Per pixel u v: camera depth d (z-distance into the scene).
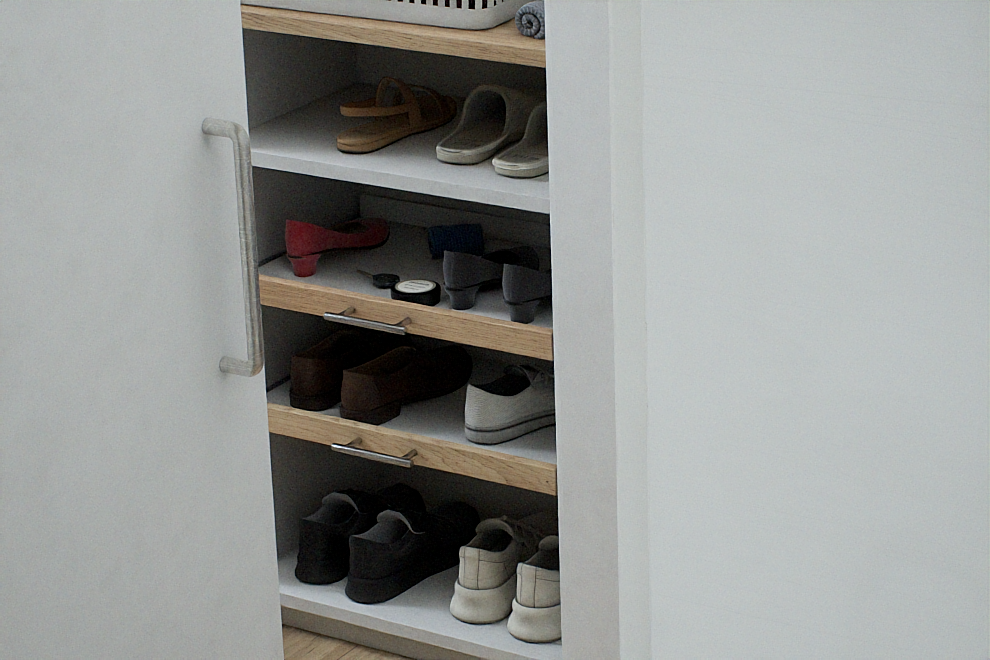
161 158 2.567
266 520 2.808
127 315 2.561
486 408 3.957
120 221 2.530
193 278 2.638
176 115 2.575
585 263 3.620
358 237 4.156
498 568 4.071
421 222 4.279
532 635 3.999
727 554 0.747
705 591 0.755
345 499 4.254
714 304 0.723
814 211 0.698
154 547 2.654
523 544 4.145
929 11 0.664
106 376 2.549
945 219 0.679
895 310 0.695
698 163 0.712
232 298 2.697
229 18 2.621
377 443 3.993
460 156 3.848
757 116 0.699
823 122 0.689
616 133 0.733
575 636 3.829
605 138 3.542
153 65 2.535
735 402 0.730
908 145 0.678
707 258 0.720
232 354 2.712
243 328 2.720
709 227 0.717
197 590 2.725
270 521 2.814
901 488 0.711
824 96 0.687
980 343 0.685
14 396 2.443
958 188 0.675
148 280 2.580
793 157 0.697
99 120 2.482
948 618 0.715
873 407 0.707
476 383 4.205
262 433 2.777
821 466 0.722
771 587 0.742
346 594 4.161
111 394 2.560
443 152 3.858
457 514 4.305
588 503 3.743
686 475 0.746
